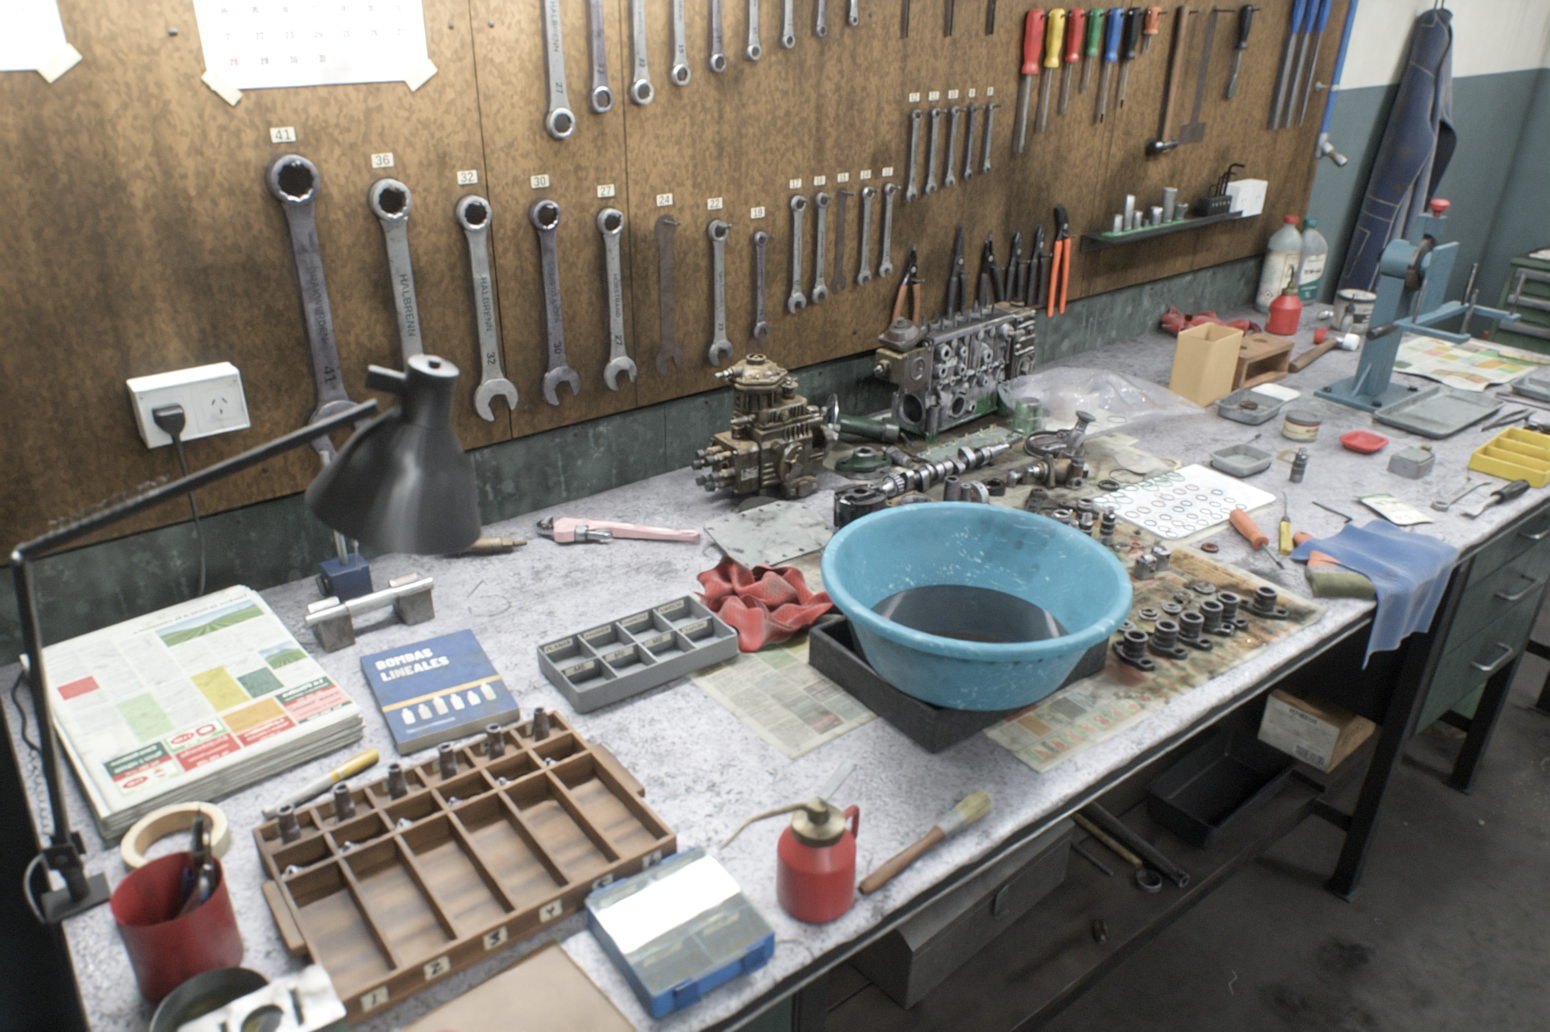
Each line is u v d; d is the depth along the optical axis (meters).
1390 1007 2.094
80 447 1.423
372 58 1.464
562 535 1.786
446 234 1.614
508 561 1.749
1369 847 2.296
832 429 2.115
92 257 1.354
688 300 1.921
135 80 1.314
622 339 1.847
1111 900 2.060
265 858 1.120
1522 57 3.655
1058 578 1.462
